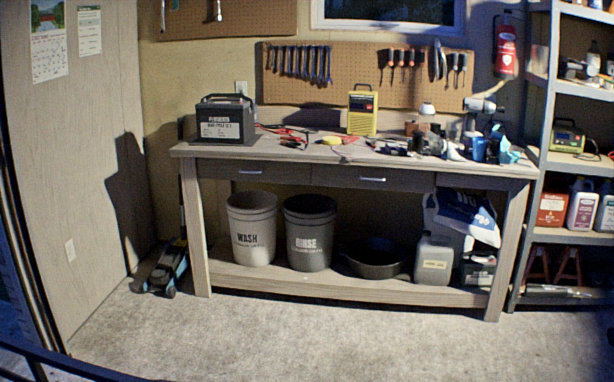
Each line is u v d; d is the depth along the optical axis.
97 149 2.344
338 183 2.173
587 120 2.314
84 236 2.274
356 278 2.501
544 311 2.379
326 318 2.423
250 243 2.538
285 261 2.675
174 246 2.923
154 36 2.587
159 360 2.063
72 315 2.160
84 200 2.258
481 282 2.362
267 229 2.539
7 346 1.024
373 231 2.844
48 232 1.957
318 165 2.156
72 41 1.968
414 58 2.373
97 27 2.158
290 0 2.360
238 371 2.026
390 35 2.369
